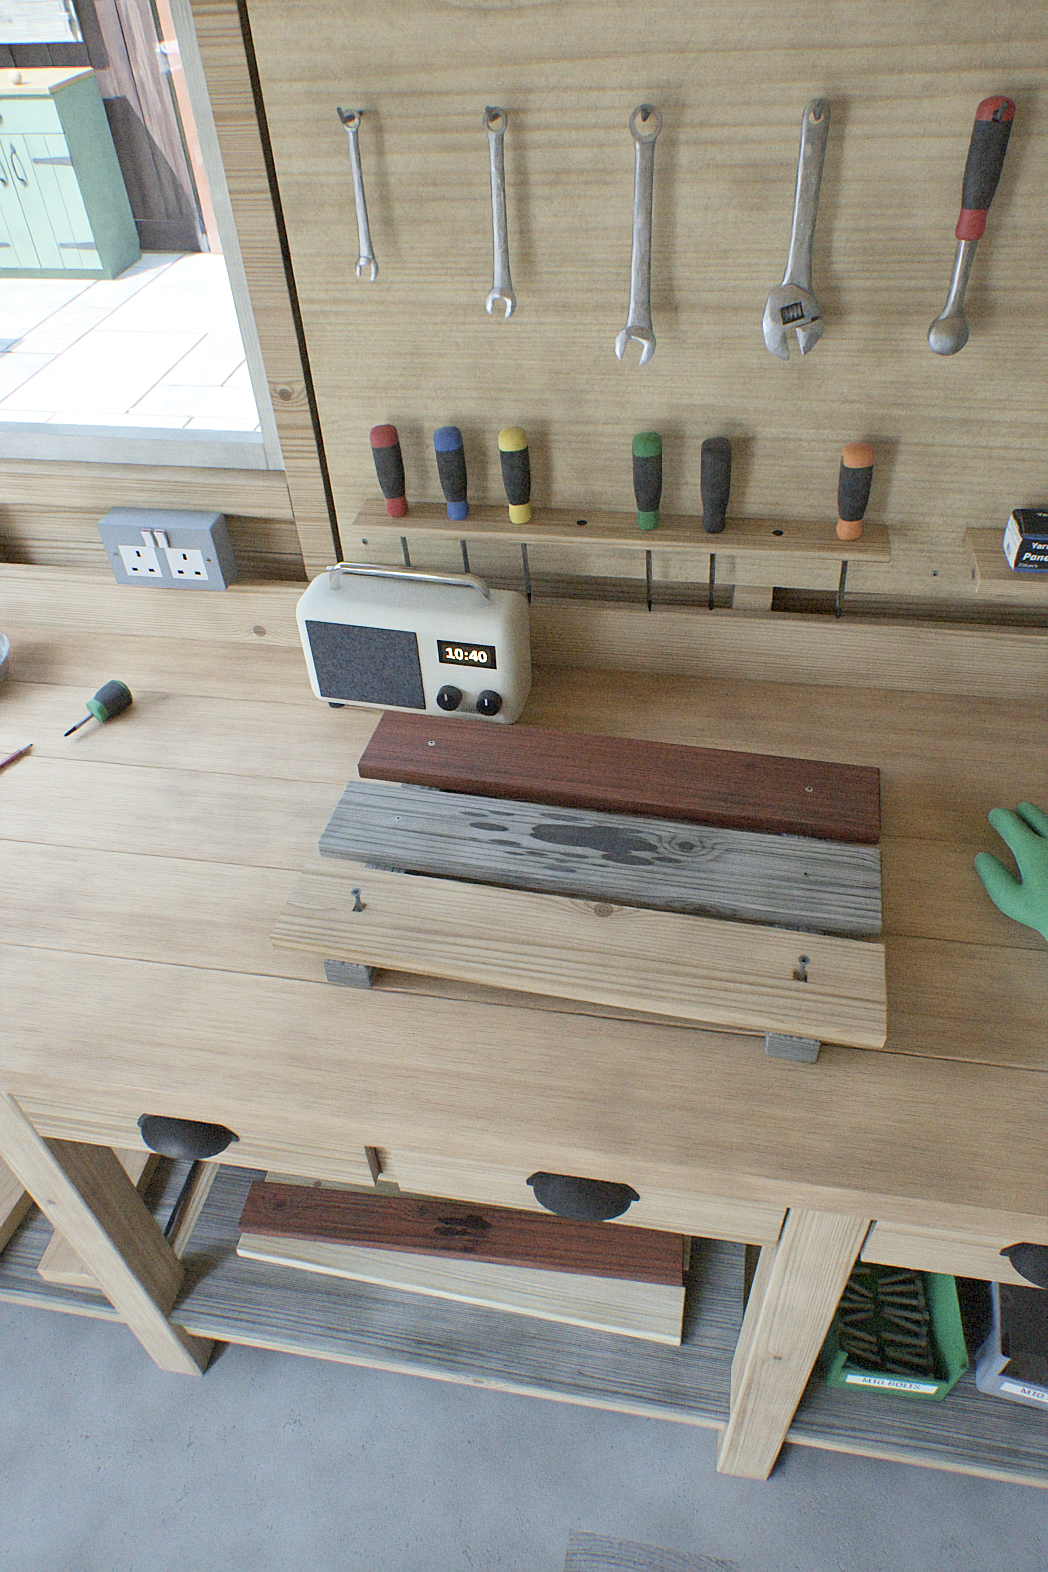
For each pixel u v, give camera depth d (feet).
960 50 2.810
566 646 4.312
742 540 3.699
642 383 3.554
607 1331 4.626
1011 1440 4.264
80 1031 3.164
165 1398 5.124
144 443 4.227
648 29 2.896
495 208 3.165
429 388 3.695
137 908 3.511
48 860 3.690
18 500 4.386
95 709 4.177
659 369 3.513
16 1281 4.887
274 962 3.324
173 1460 4.930
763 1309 3.560
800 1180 2.739
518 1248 4.775
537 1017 3.136
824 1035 2.903
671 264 3.289
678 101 2.997
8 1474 4.915
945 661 4.053
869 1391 4.398
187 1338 4.962
